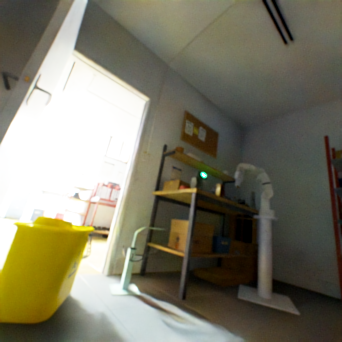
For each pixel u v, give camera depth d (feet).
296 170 8.986
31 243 2.783
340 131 8.143
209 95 9.668
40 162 20.418
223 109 10.590
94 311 3.233
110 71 6.212
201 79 8.722
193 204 5.032
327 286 6.861
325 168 8.121
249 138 11.663
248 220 8.384
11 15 4.636
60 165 21.817
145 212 6.445
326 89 8.226
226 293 5.316
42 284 2.751
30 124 3.389
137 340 2.623
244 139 11.931
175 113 8.097
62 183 21.711
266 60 7.320
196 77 8.651
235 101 9.815
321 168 8.234
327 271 7.019
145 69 7.295
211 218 8.786
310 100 8.981
